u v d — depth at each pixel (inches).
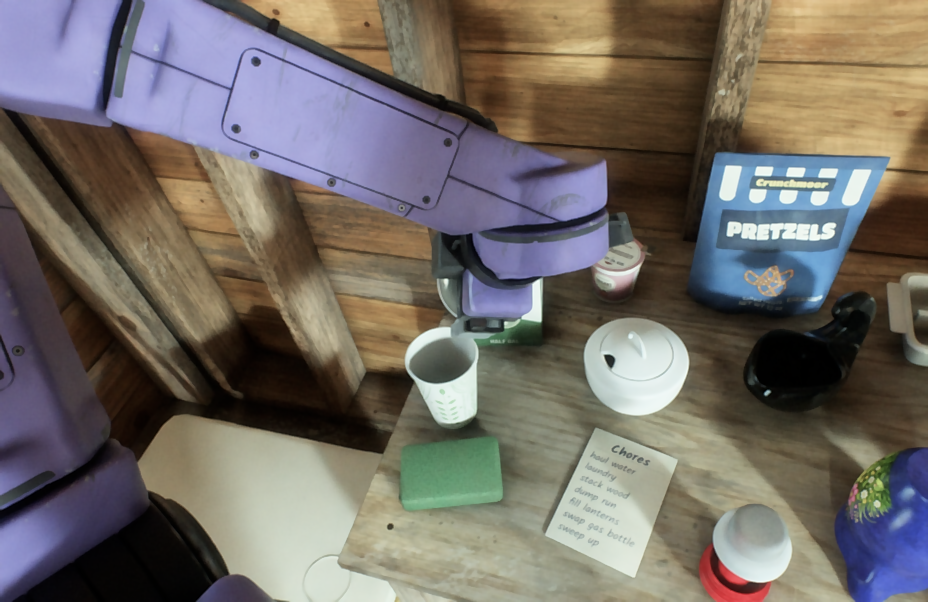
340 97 11.64
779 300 29.89
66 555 10.78
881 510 20.76
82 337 58.86
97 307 58.43
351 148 12.03
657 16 32.57
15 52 9.73
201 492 46.54
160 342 60.46
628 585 23.51
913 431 26.30
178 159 52.08
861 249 39.51
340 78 11.57
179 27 10.47
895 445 25.98
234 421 69.21
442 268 17.88
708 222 28.77
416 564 24.92
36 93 9.91
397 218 49.76
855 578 22.54
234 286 64.44
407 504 25.87
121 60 10.10
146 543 11.43
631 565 23.91
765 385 25.87
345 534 43.12
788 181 26.57
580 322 32.26
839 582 22.77
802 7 30.32
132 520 11.63
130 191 52.37
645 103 36.42
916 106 32.23
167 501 12.57
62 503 10.31
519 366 30.83
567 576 23.97
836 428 26.78
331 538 43.04
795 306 30.21
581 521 25.26
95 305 58.24
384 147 12.21
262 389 69.49
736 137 30.04
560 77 36.74
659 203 41.36
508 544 25.04
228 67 10.92
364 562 25.21
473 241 16.35
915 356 27.90
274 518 44.50
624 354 26.92
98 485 10.70
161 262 56.79
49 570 10.64
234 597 9.05
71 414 10.67
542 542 24.94
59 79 9.96
